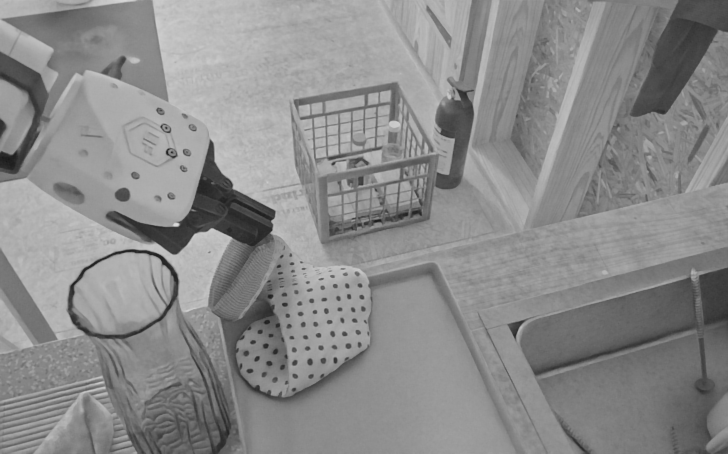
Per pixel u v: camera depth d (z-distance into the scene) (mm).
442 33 2129
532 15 1779
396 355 602
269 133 2165
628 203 1585
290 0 2722
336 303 607
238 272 539
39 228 1866
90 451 517
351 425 556
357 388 579
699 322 694
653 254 696
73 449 518
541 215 1767
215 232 1876
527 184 1989
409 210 1856
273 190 1993
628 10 1318
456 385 584
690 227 723
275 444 543
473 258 685
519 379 591
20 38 406
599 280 668
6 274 1026
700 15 896
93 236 1852
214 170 500
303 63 2430
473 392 580
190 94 2290
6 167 447
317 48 2497
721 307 766
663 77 1016
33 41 415
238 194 501
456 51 1999
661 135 1419
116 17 2593
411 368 594
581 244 702
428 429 556
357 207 1776
